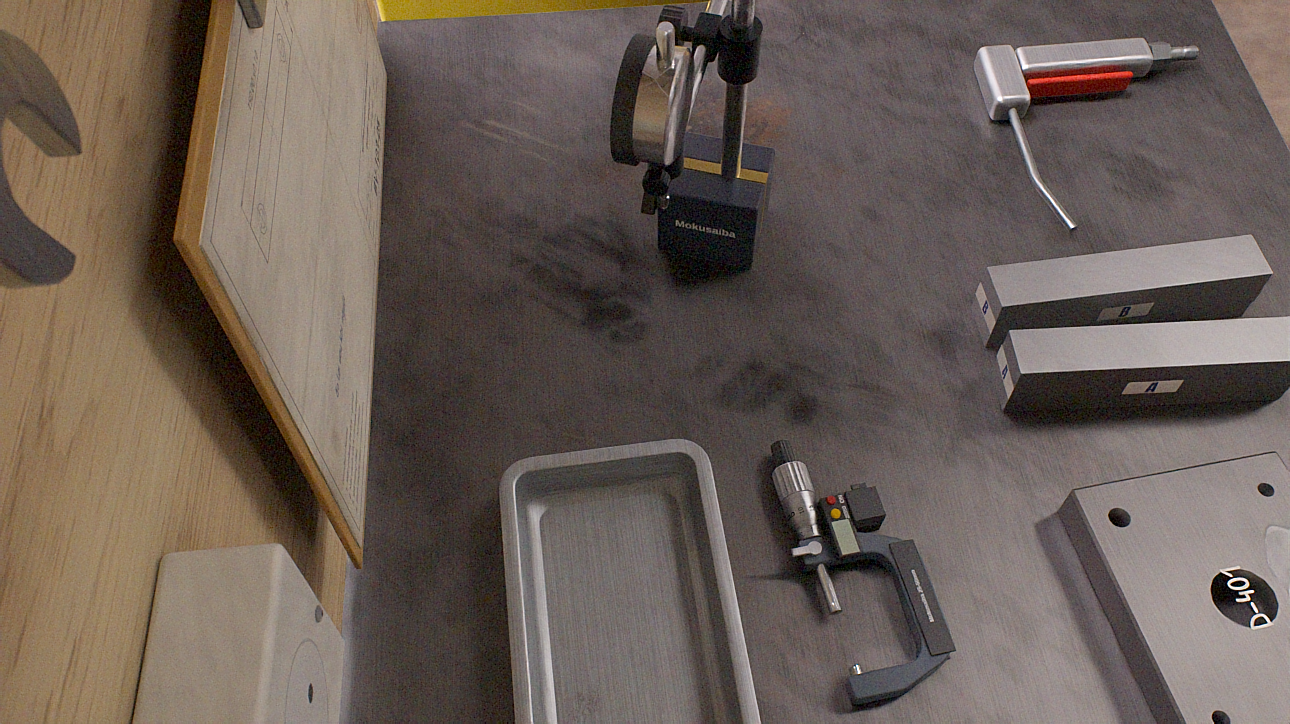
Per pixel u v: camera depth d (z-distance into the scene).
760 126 0.772
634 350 0.674
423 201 0.738
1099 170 0.747
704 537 0.587
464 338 0.679
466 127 0.773
